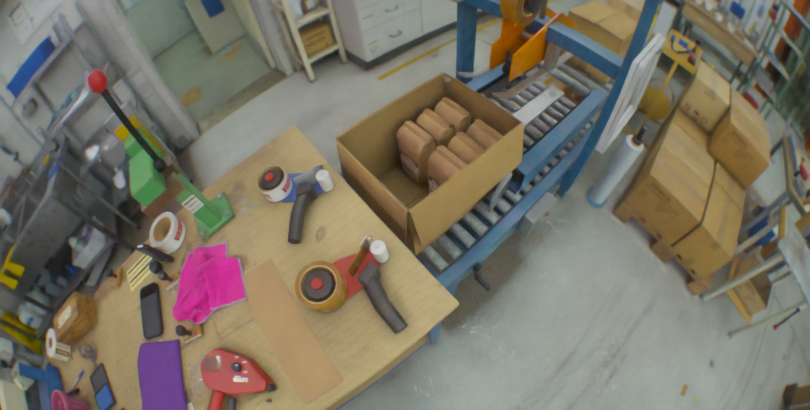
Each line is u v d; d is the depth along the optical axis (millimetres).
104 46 1205
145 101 1718
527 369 1208
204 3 2500
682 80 2143
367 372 543
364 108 2150
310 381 537
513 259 1493
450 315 1390
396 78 2295
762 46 1151
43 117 1052
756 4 1277
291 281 654
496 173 813
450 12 2386
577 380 1134
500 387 1184
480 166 743
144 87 1646
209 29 2814
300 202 706
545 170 1020
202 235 725
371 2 1870
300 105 2257
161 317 617
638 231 1462
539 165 939
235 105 2388
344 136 815
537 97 1209
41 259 1052
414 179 1019
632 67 497
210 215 708
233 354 536
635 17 1237
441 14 2344
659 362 1067
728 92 1071
